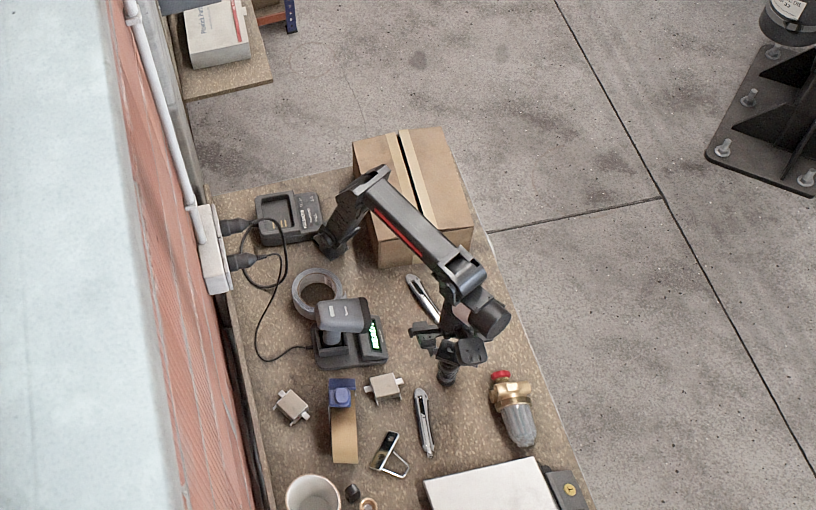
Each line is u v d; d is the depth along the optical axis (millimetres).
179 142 2168
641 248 2851
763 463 2462
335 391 1788
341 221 1944
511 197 3047
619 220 2916
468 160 3159
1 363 624
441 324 1776
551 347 2758
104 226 663
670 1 3301
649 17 3287
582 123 3128
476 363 1700
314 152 3327
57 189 691
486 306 1666
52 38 777
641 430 2578
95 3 787
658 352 2677
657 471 2514
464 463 1850
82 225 668
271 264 2190
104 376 601
